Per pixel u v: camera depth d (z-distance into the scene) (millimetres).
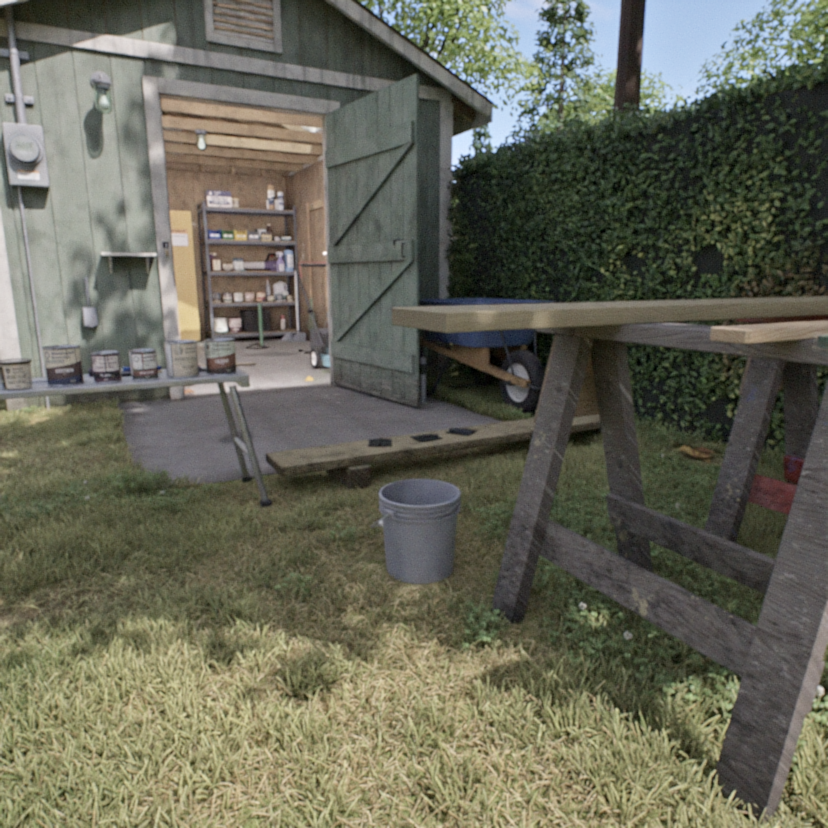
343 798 984
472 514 2208
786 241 2741
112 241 3999
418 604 1599
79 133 3810
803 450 2027
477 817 984
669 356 3323
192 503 2289
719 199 2934
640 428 3376
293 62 4309
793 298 1836
